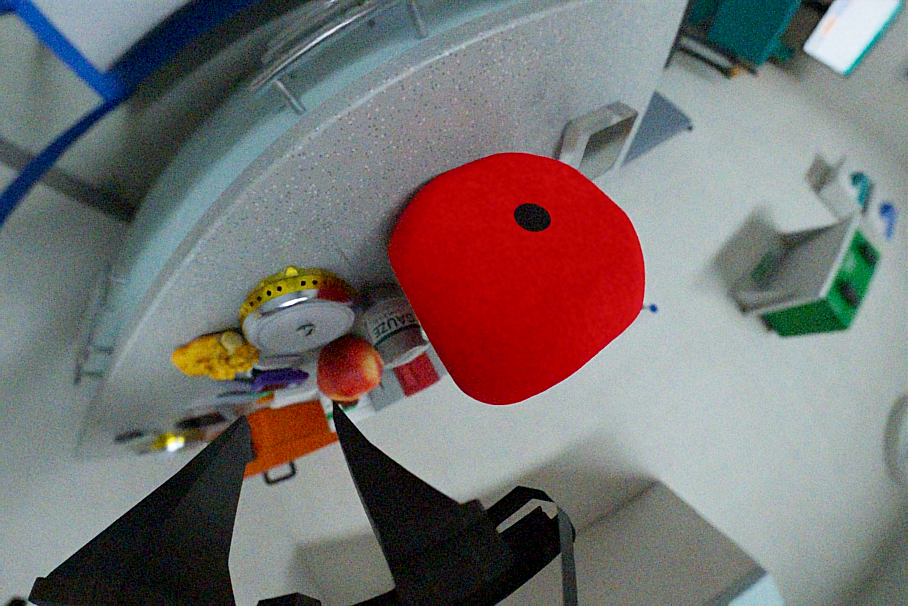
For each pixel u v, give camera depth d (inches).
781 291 11.20
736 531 8.35
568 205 4.53
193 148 13.10
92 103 9.86
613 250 3.99
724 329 14.67
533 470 15.93
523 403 18.13
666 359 15.76
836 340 9.51
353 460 2.46
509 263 3.99
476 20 3.77
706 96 22.29
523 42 3.86
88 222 13.62
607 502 13.27
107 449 6.41
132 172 17.55
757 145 17.91
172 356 4.97
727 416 12.36
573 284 3.74
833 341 9.65
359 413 16.33
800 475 7.59
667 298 17.27
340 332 7.91
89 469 6.50
